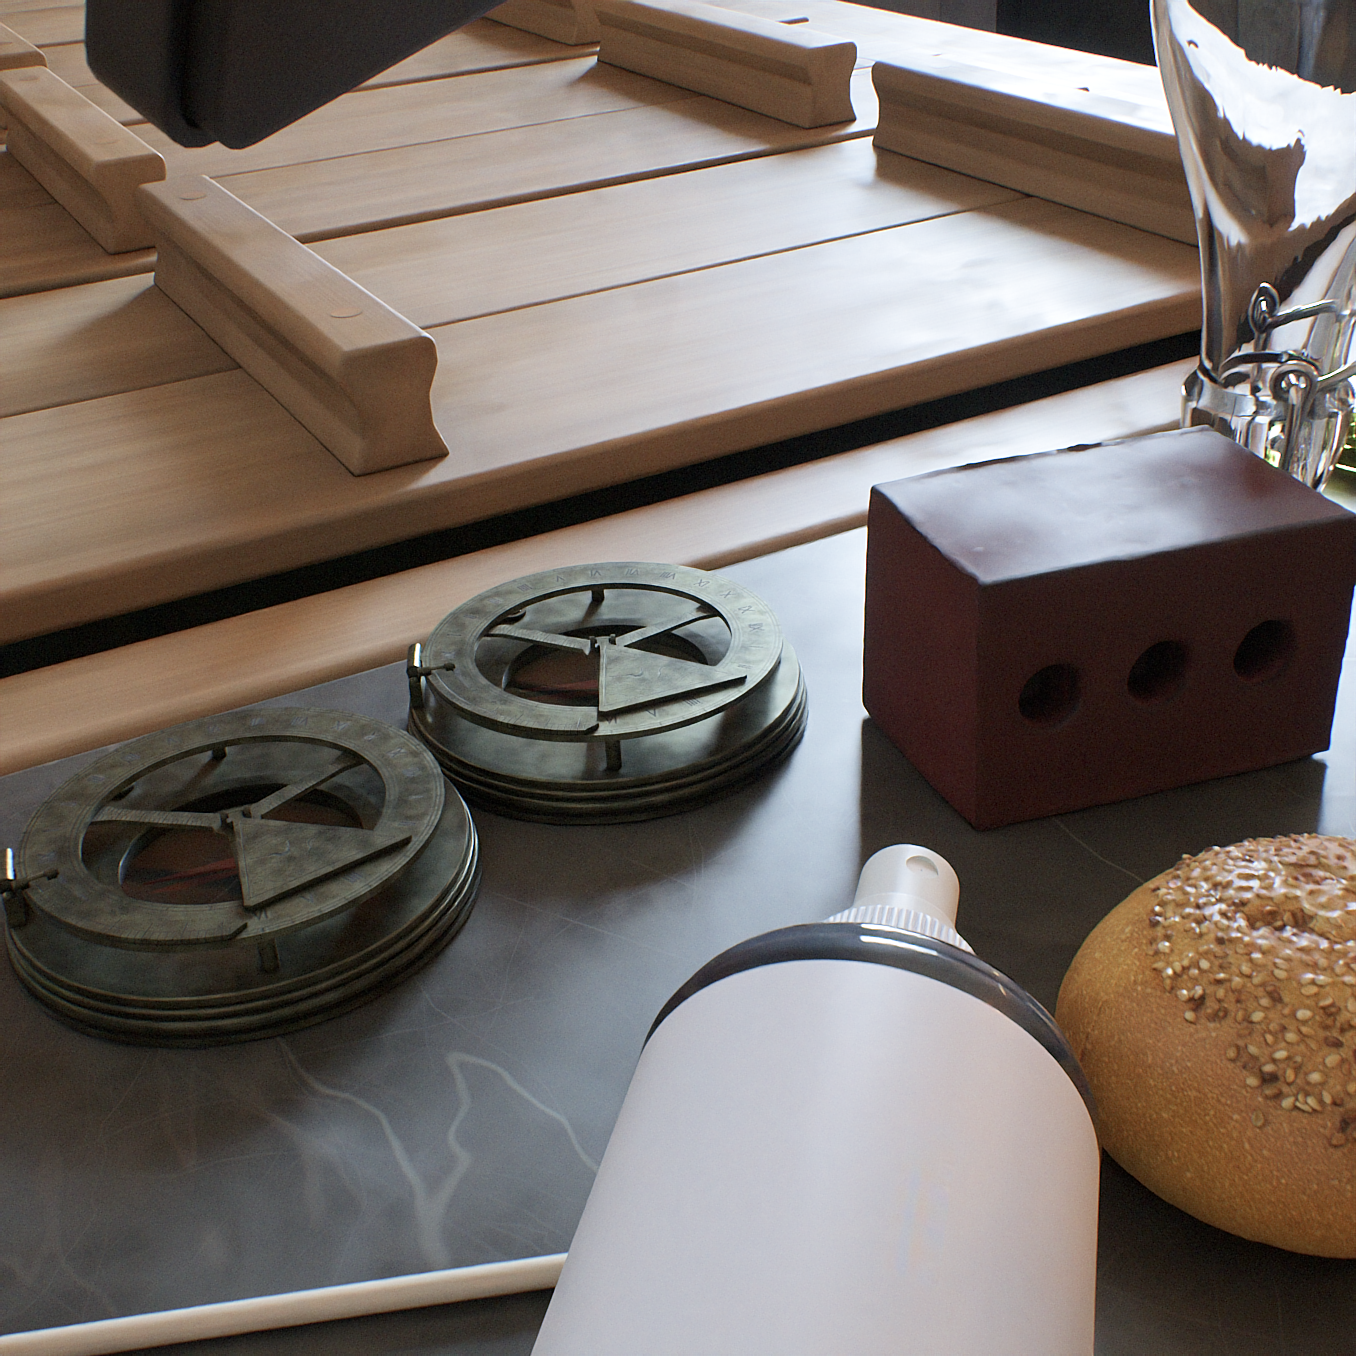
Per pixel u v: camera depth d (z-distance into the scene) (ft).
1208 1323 0.746
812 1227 0.554
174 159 2.543
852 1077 0.612
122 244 2.114
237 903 0.948
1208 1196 0.753
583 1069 0.902
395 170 2.416
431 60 3.101
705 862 1.053
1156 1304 0.756
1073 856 1.037
